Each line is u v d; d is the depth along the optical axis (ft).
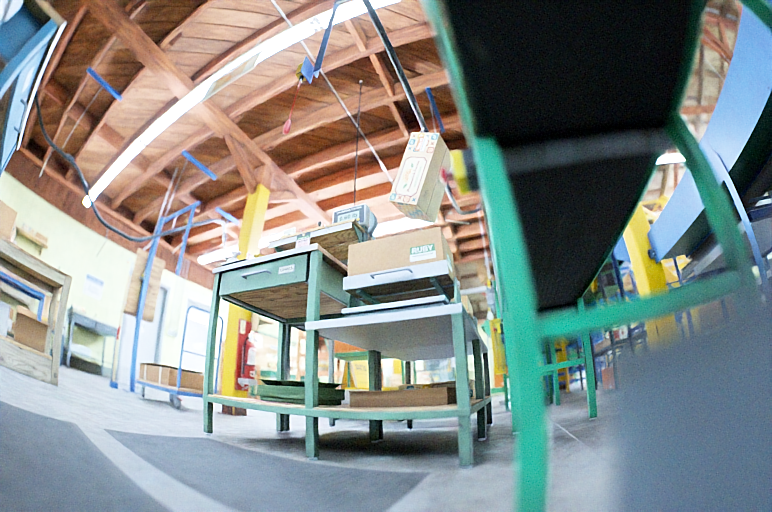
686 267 6.820
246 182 11.089
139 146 8.775
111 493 0.858
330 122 11.711
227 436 4.148
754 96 1.352
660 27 0.800
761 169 2.145
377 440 5.047
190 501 1.273
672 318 0.224
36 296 5.733
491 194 1.497
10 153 1.289
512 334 1.227
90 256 12.218
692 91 12.323
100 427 2.142
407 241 4.410
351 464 3.131
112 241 13.871
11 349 2.263
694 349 0.205
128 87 7.271
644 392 0.332
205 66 8.255
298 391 4.611
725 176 2.533
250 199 11.287
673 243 4.665
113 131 9.540
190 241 19.815
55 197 9.831
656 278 5.478
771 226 2.697
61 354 8.155
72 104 6.963
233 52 7.449
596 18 0.900
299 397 4.562
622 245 7.624
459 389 3.028
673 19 0.719
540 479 0.946
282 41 6.593
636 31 0.884
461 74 1.283
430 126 11.388
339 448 4.222
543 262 3.415
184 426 4.184
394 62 5.465
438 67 9.492
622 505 0.343
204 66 8.322
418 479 2.414
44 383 2.833
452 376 30.508
